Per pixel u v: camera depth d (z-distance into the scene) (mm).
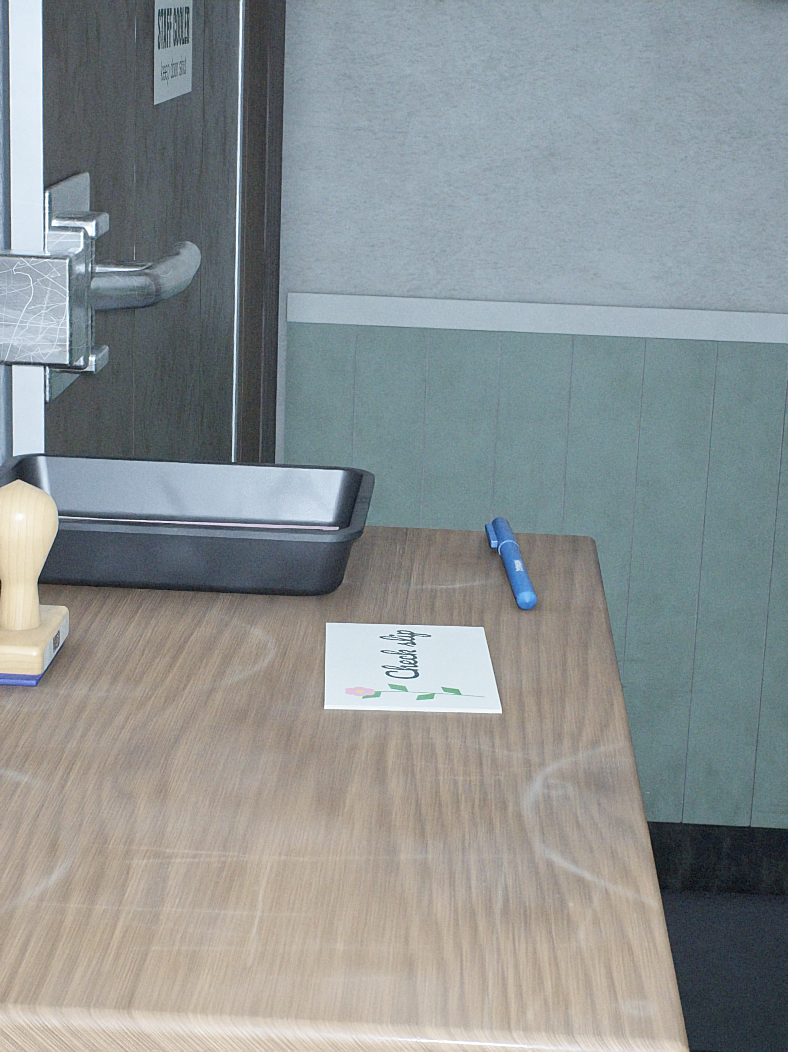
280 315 2846
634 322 2823
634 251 2805
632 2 2728
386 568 1048
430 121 2775
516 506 2892
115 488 1103
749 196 2781
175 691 859
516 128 2772
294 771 778
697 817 2990
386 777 775
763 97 2750
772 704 2945
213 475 1101
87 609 963
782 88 2746
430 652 915
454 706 849
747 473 2867
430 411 2865
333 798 754
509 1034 592
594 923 662
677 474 2871
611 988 620
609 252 2806
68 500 1105
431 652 915
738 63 2740
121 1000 601
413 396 2861
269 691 863
